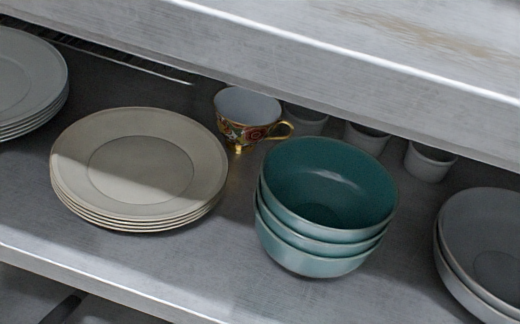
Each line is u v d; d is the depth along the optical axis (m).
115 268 0.600
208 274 0.615
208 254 0.637
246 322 0.577
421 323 0.616
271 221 0.575
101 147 0.708
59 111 0.783
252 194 0.724
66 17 0.362
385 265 0.672
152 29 0.350
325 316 0.600
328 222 0.638
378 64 0.323
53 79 0.769
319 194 0.664
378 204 0.630
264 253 0.652
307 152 0.658
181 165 0.708
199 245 0.644
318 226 0.540
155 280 0.597
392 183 0.613
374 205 0.635
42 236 0.615
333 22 0.348
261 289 0.613
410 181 0.803
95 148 0.704
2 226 0.615
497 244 0.697
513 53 0.360
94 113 0.730
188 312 0.576
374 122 0.398
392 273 0.664
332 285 0.634
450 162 0.785
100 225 0.641
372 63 0.323
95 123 0.723
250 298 0.601
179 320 0.589
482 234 0.700
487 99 0.317
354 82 0.333
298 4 0.359
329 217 0.645
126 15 0.349
